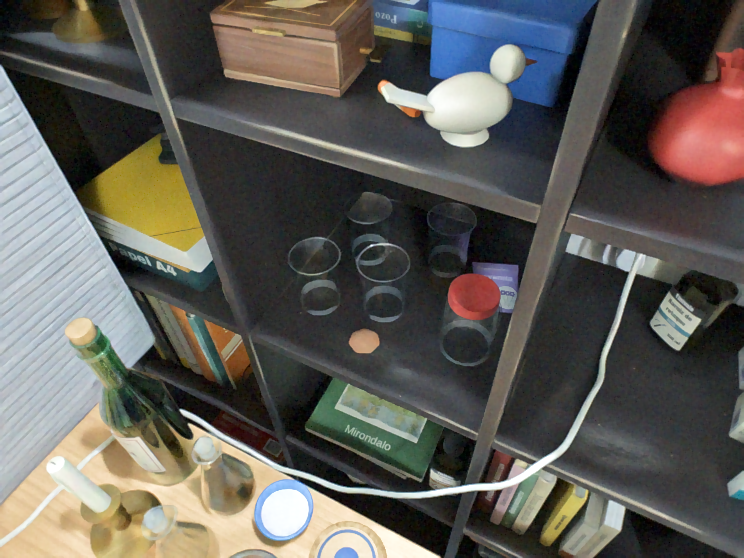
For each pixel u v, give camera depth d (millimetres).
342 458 973
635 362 699
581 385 678
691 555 788
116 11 588
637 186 380
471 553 1170
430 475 893
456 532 905
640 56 510
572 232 372
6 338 611
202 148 539
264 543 646
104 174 818
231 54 475
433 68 487
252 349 776
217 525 662
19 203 571
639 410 653
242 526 660
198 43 488
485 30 433
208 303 787
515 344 483
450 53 468
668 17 558
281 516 644
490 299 635
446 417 654
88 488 560
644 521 886
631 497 584
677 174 359
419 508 915
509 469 763
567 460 613
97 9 573
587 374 689
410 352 719
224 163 578
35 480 706
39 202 591
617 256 741
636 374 687
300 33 435
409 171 404
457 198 400
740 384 669
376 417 971
